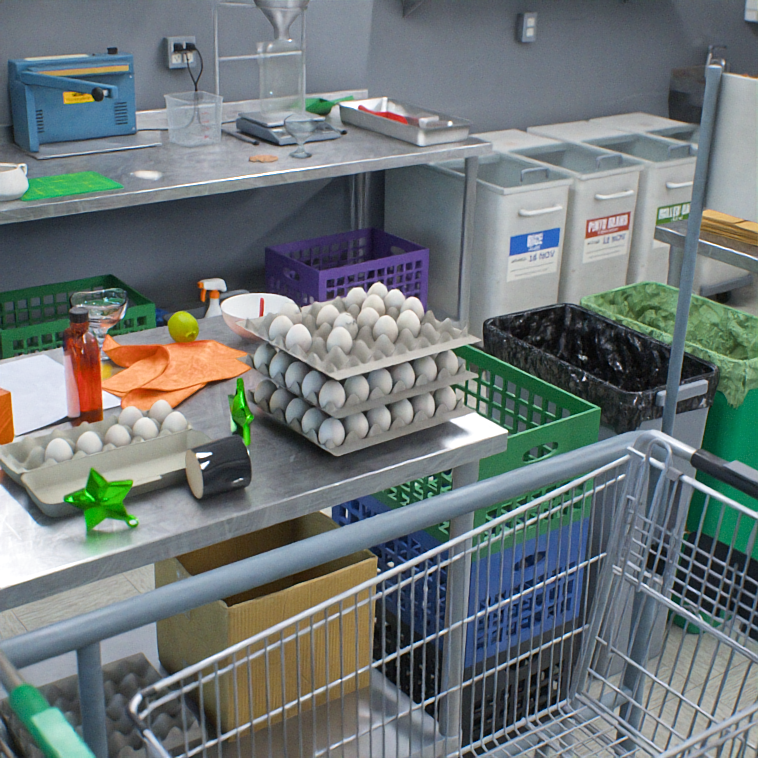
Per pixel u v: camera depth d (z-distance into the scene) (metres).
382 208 5.058
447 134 4.185
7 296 3.878
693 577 1.854
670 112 5.872
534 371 2.859
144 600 1.646
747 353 3.115
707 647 3.093
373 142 4.193
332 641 2.411
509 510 2.845
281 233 4.806
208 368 2.306
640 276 4.964
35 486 1.875
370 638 1.717
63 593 3.231
